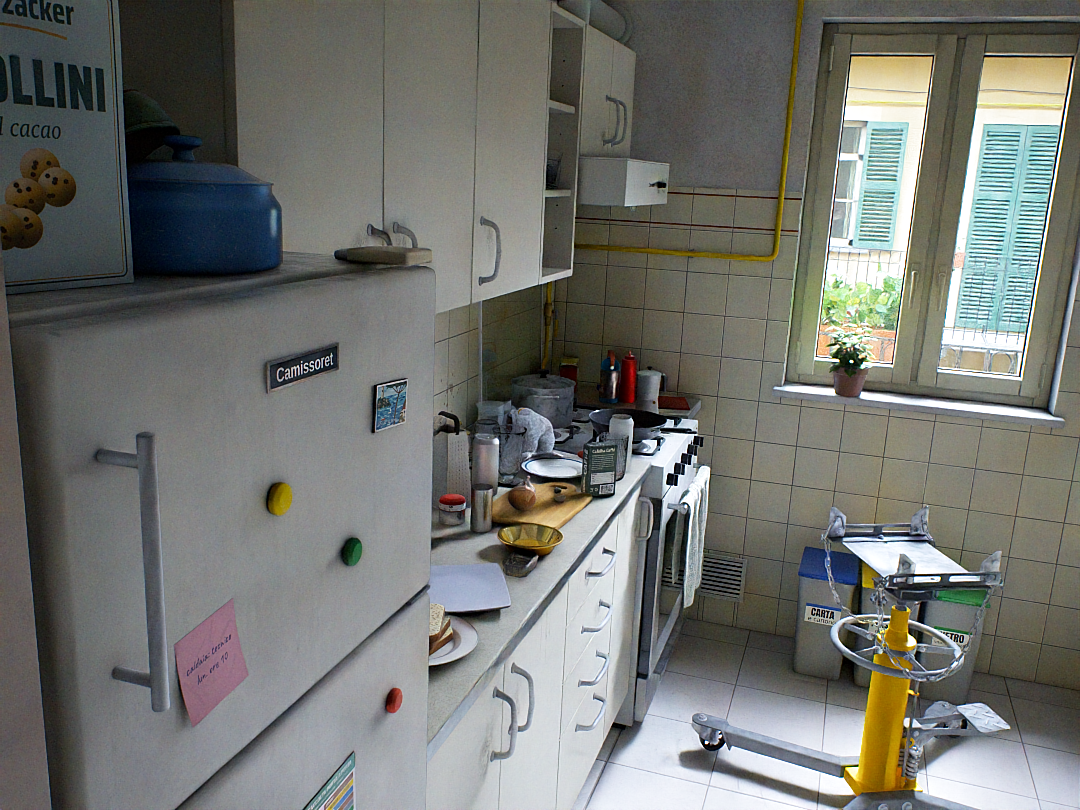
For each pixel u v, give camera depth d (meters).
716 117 3.371
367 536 1.043
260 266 0.943
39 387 0.600
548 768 2.119
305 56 1.342
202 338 0.738
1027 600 3.375
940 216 3.292
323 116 1.403
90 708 0.669
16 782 0.614
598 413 3.012
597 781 2.753
